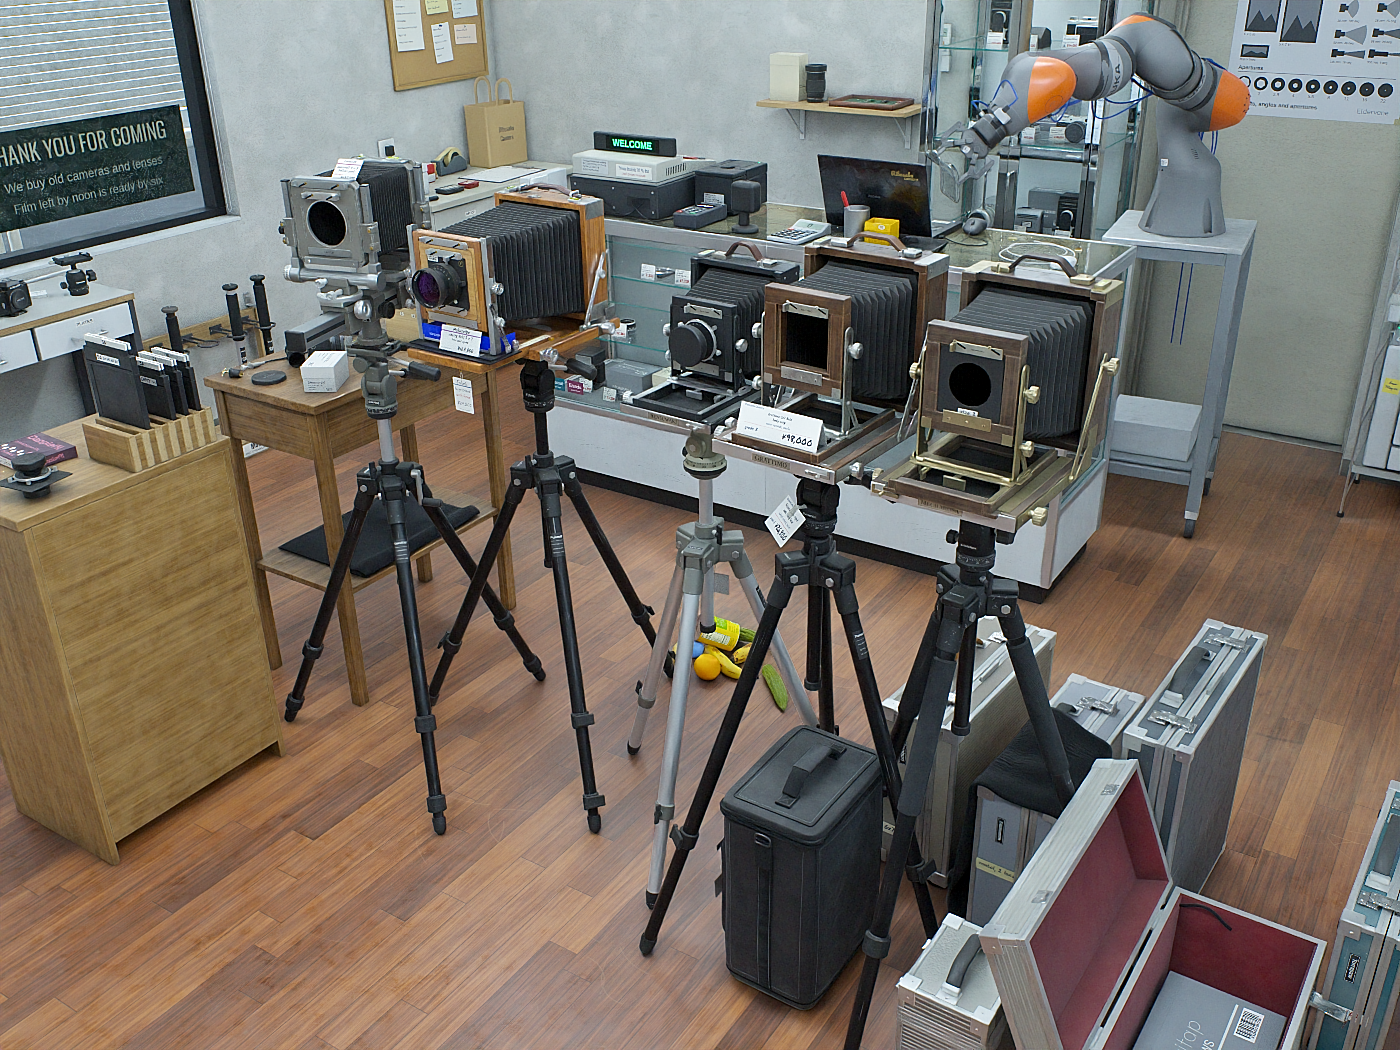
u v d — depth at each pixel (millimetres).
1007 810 2327
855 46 4760
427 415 3207
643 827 2804
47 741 2666
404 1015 2345
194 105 4617
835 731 2651
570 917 2562
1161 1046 2092
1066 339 1883
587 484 4430
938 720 2031
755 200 3695
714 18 5028
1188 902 2221
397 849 2753
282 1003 2375
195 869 2707
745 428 2040
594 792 2779
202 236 4651
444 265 2396
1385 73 4111
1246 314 4616
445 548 4015
